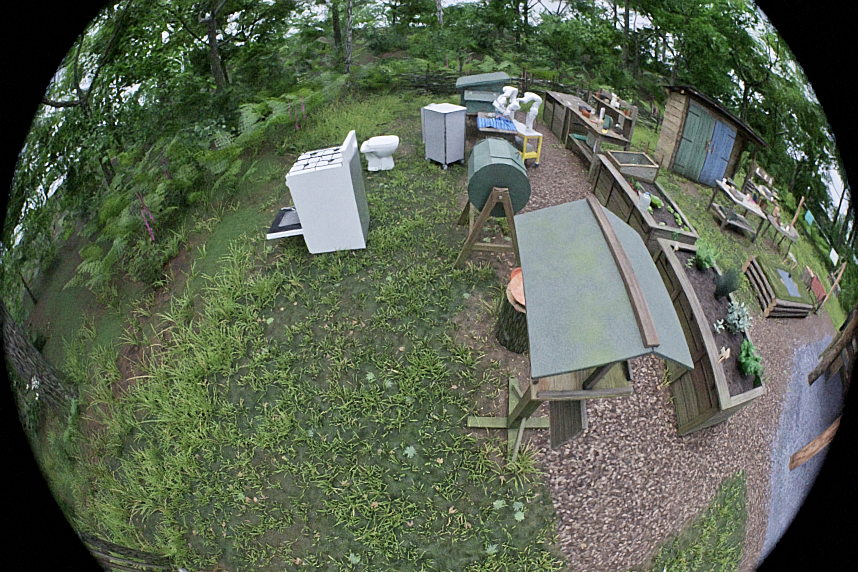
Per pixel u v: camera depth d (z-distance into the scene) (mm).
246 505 1265
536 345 608
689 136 3678
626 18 8282
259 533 1135
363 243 2835
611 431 1584
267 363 2050
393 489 1465
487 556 1130
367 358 2070
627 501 1202
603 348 524
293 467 1520
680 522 910
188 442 1447
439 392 1879
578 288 647
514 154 2108
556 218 834
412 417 1793
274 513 1268
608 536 1061
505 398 1850
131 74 1481
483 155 2112
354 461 1584
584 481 1383
